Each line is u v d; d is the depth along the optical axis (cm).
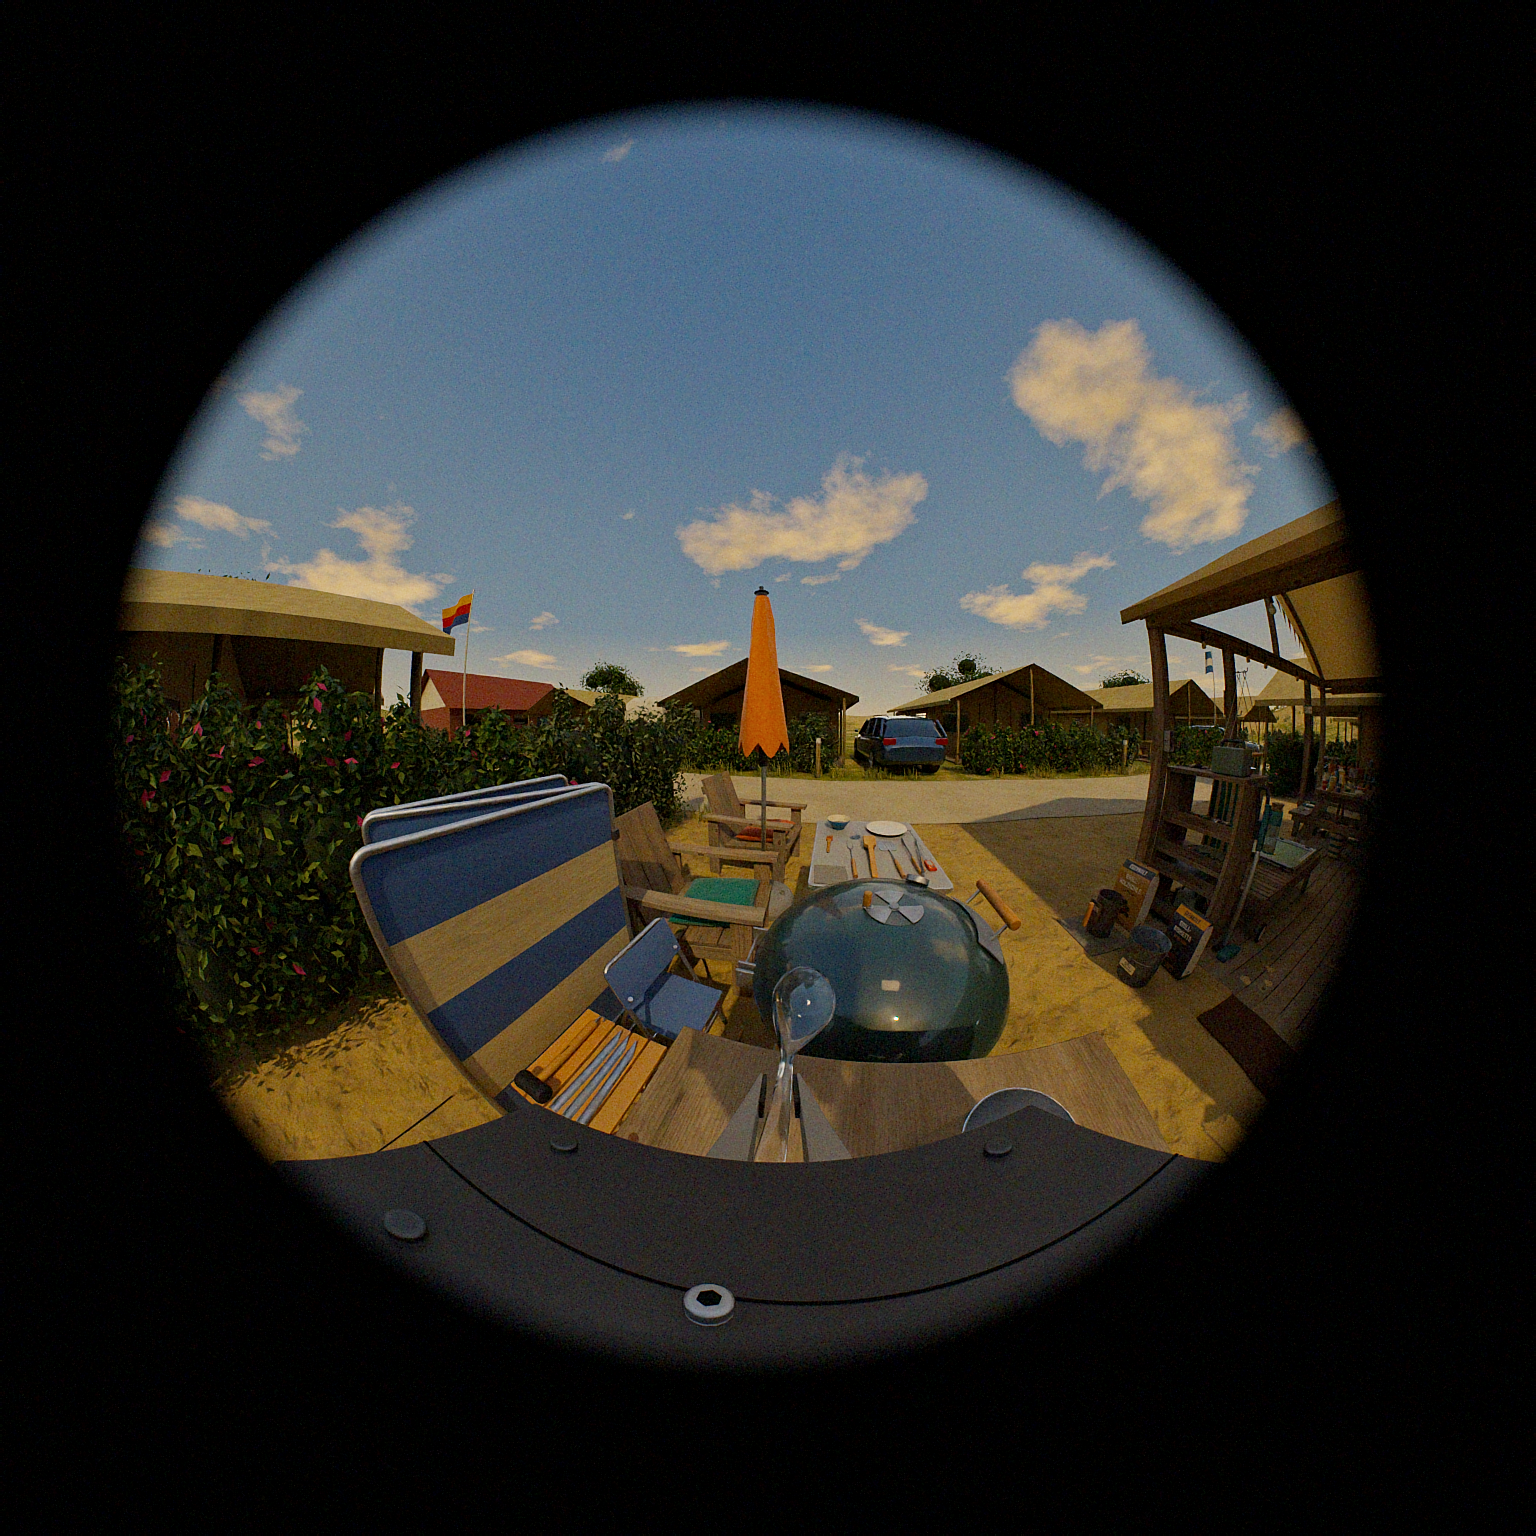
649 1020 71.2
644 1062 47.7
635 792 286.0
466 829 46.1
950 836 275.7
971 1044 22.5
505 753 152.1
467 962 38.7
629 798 274.2
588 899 80.6
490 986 41.7
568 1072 39.3
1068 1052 8.0
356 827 51.6
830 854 129.8
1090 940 81.1
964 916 43.8
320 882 36.4
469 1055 28.5
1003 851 218.2
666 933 94.9
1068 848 187.1
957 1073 11.5
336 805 49.3
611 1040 52.0
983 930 39.4
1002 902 39.6
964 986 29.3
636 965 76.3
